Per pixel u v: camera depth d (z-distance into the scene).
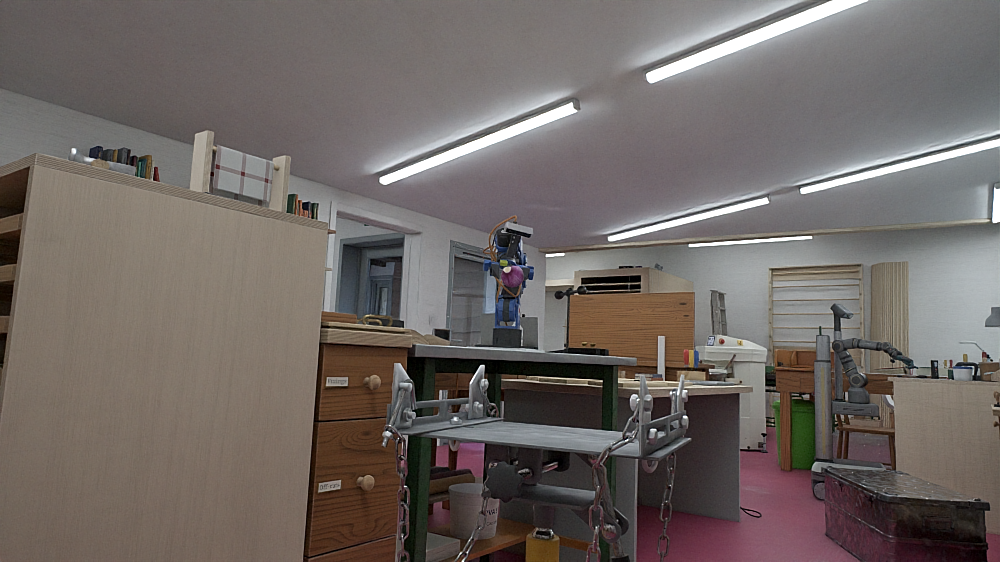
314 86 3.806
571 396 2.830
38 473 0.932
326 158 4.815
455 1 3.143
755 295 10.398
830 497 3.419
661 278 9.902
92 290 0.998
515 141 4.788
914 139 5.383
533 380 3.064
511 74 3.851
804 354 6.246
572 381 2.840
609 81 4.027
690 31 3.558
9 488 0.903
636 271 9.657
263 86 3.761
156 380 1.070
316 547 1.319
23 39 3.163
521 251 2.255
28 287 0.930
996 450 3.701
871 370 9.258
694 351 3.974
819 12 3.363
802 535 3.446
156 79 3.600
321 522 1.332
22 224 0.941
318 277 1.341
